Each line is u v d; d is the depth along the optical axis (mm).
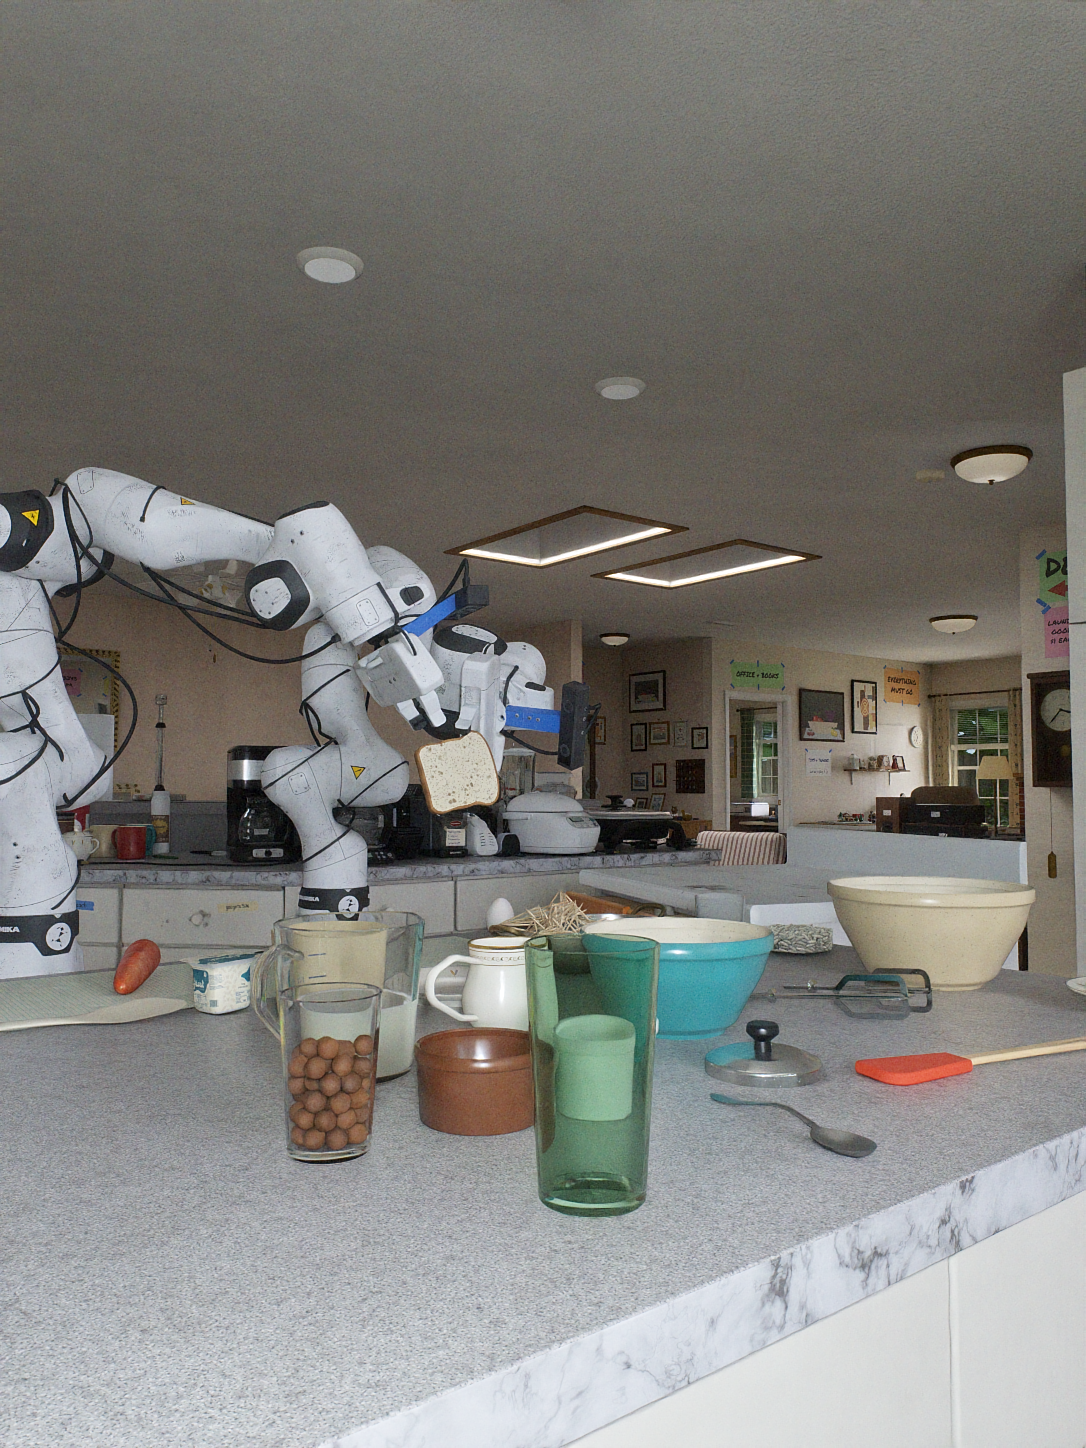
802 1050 814
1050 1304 681
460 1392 384
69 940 1449
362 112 2286
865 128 2339
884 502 5422
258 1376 391
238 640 8740
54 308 3229
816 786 11229
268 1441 352
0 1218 533
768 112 2284
